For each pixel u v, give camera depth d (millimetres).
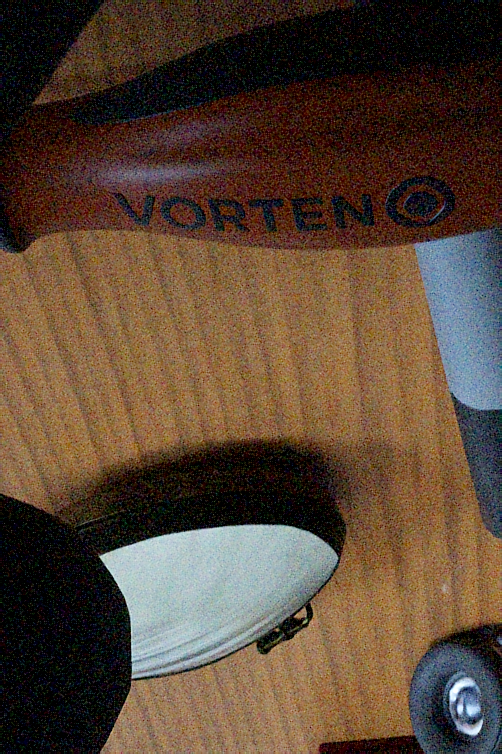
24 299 248
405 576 327
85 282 246
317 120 173
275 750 394
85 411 274
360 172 175
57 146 181
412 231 182
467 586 332
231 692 366
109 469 289
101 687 125
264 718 379
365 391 274
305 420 280
